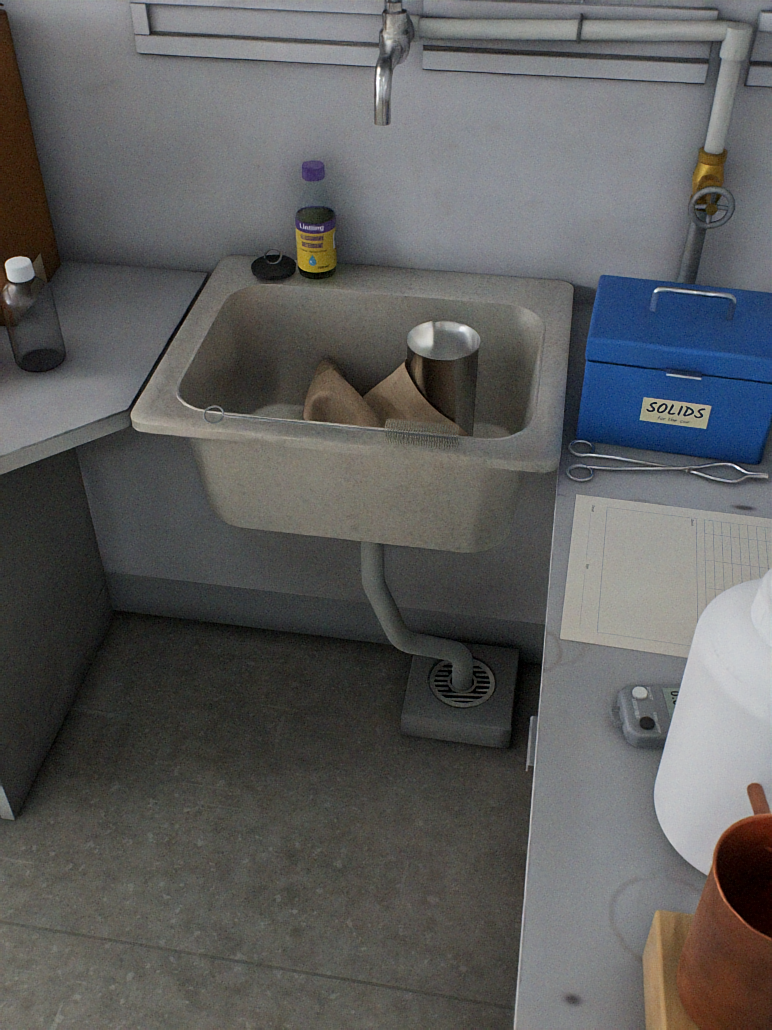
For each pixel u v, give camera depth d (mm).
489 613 1890
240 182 1453
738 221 1370
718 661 717
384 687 1910
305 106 1371
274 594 1953
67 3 1341
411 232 1456
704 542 1102
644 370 1154
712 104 1286
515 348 1453
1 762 1645
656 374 1154
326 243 1429
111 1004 1494
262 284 1468
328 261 1447
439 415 1396
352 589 1910
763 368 1117
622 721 922
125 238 1538
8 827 1704
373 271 1483
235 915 1590
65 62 1389
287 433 1205
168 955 1546
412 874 1637
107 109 1420
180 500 1844
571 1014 747
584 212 1397
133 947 1555
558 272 1456
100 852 1670
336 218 1462
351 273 1482
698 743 755
